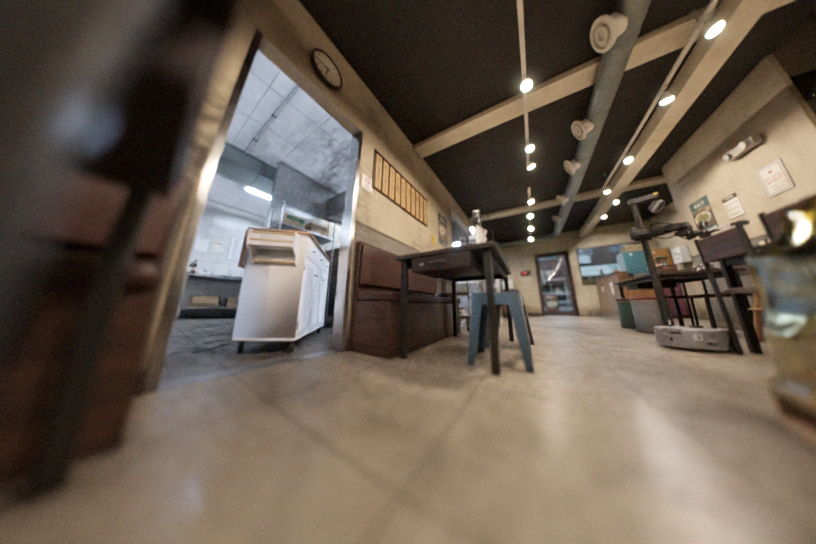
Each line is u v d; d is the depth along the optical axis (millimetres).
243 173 2852
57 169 78
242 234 4495
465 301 4440
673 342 1348
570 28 1532
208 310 3819
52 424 293
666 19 1428
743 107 1827
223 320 3314
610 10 1409
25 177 64
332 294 3026
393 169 2288
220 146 920
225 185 3549
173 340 1531
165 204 689
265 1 1173
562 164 3166
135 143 251
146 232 642
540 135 2624
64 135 75
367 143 1946
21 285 325
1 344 302
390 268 1881
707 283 2549
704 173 2378
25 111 64
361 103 1934
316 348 1483
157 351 681
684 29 1425
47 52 68
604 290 4566
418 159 2977
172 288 736
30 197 67
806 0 1243
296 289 1397
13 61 62
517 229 6027
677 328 1367
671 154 2823
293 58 1317
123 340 420
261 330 1284
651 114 2226
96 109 91
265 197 3882
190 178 816
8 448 293
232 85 985
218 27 204
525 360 989
